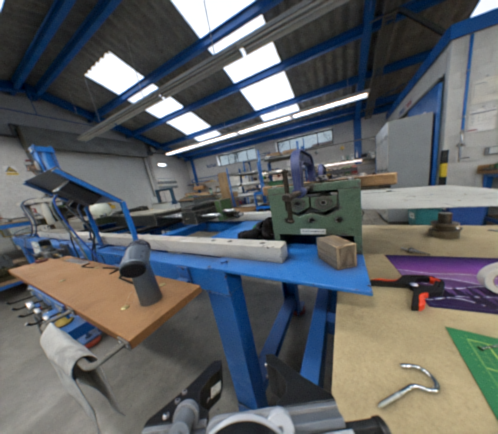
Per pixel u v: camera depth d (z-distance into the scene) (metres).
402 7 2.293
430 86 2.230
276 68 3.320
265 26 1.815
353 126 4.886
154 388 0.777
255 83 3.598
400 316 0.343
